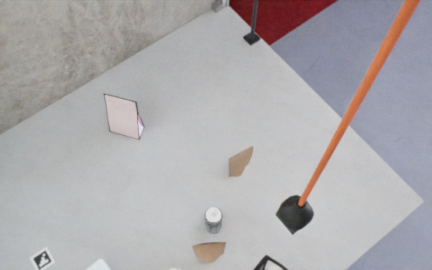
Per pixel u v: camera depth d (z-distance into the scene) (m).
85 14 1.760
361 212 1.804
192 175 1.875
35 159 1.910
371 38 3.106
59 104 2.025
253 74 2.091
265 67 2.107
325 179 1.865
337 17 3.187
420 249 2.482
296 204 0.548
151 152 1.921
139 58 2.132
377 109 2.864
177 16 2.135
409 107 2.869
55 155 1.917
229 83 2.070
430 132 2.792
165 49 2.154
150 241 1.757
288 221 0.569
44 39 1.722
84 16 1.764
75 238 1.763
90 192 1.845
